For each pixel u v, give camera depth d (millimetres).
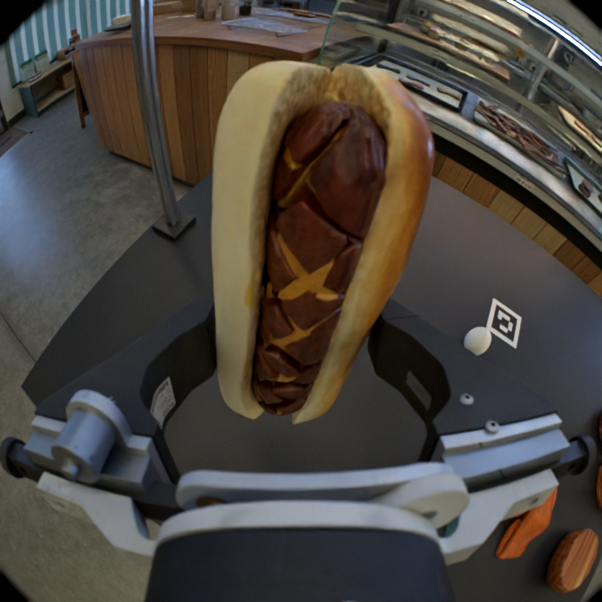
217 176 74
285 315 104
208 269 513
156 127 364
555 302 602
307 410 158
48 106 2045
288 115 69
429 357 101
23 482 793
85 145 1752
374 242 92
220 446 391
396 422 438
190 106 1093
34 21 1140
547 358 526
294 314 99
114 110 1280
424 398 105
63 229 1391
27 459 57
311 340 109
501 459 62
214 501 50
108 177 1604
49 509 779
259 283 101
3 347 1037
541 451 62
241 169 70
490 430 68
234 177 72
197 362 119
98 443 54
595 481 403
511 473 62
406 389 117
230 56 837
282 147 79
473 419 72
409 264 576
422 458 77
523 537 335
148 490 59
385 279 105
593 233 676
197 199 583
